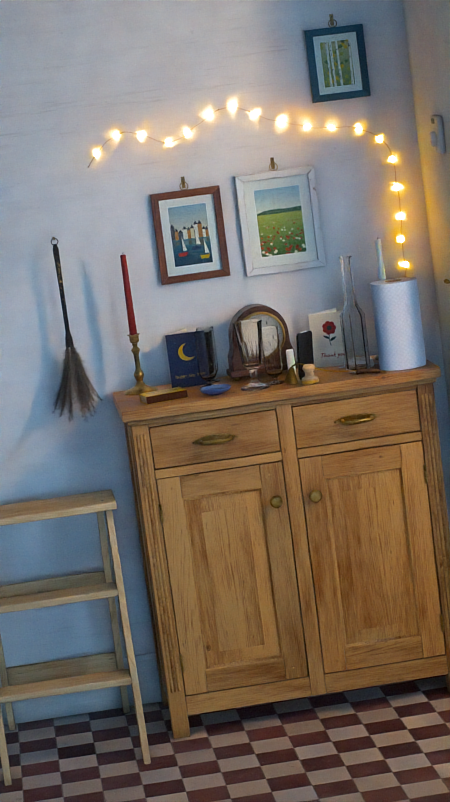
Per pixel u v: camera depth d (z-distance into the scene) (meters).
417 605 5.571
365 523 5.521
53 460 5.768
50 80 5.615
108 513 5.481
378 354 5.538
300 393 5.424
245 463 5.455
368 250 5.789
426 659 5.595
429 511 5.536
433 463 5.514
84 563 5.821
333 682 5.572
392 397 5.478
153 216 5.684
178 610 5.492
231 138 5.697
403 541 5.546
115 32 5.617
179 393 5.468
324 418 5.464
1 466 5.753
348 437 5.479
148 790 5.170
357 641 5.573
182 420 5.418
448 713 5.469
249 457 5.454
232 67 5.669
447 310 5.706
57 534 5.800
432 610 5.577
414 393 5.484
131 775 5.297
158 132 5.671
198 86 5.665
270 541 5.495
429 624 5.582
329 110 5.718
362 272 5.796
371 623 5.564
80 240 5.688
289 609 5.529
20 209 5.656
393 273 5.807
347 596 5.548
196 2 5.631
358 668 5.582
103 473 5.790
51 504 5.522
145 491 5.431
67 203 5.669
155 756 5.422
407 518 5.532
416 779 5.008
